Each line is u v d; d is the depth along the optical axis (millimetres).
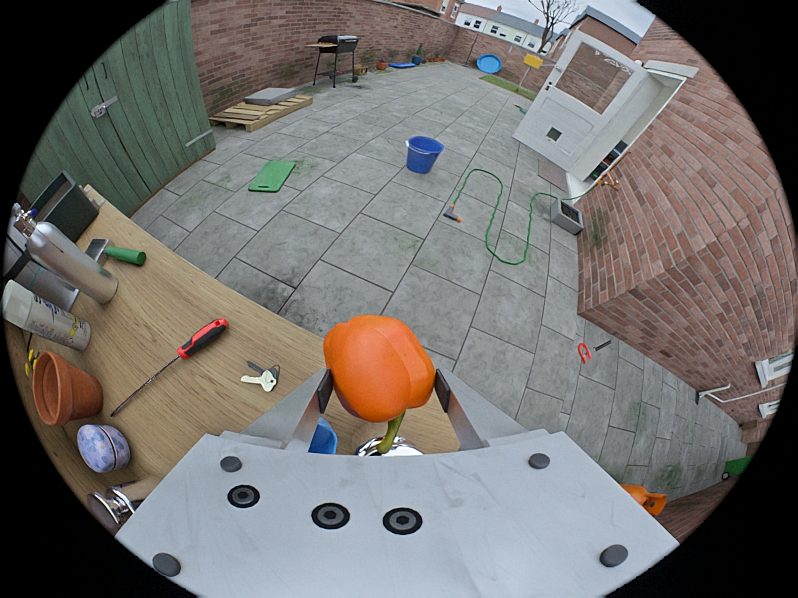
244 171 1572
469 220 1721
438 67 4905
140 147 929
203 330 273
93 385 173
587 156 2354
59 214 188
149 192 1243
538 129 2485
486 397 1164
